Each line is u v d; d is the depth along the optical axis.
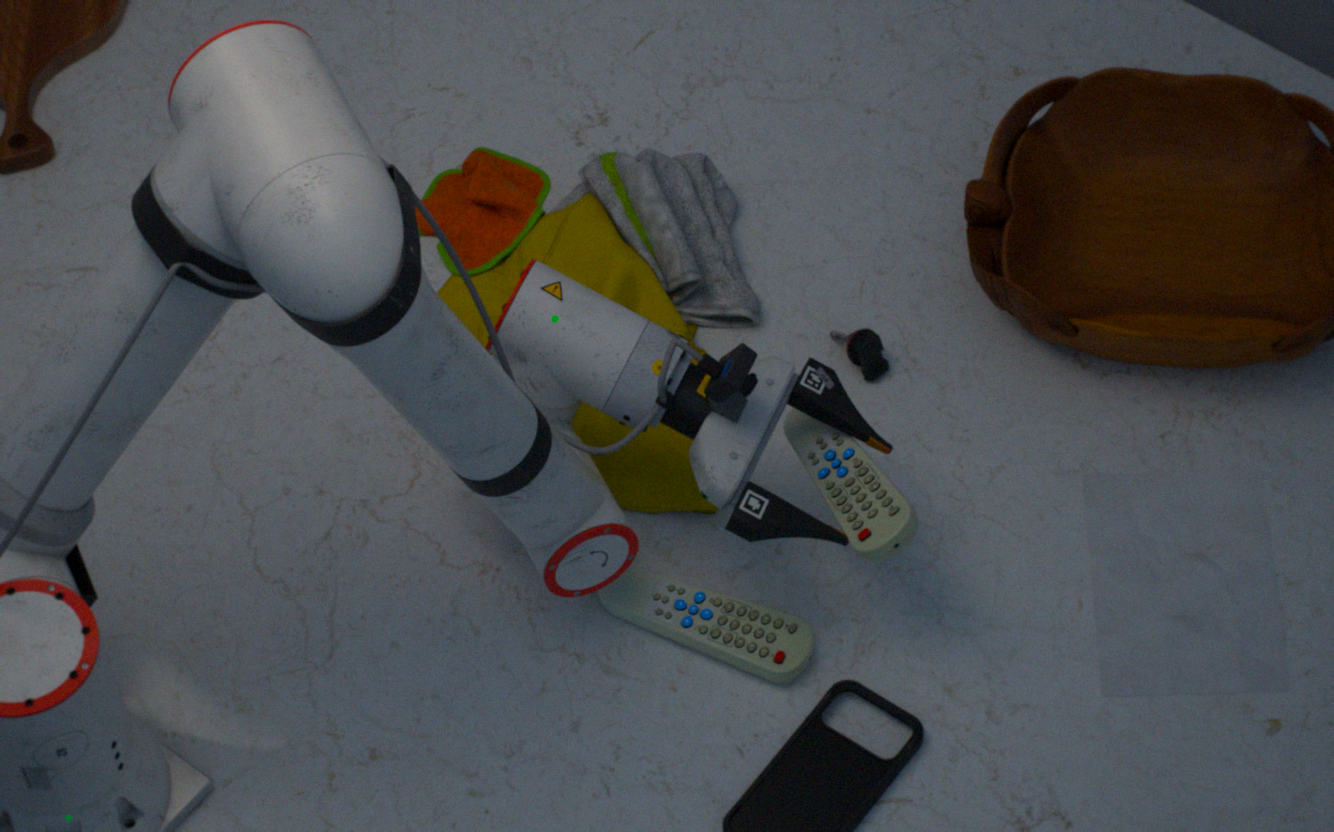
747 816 2.468
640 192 2.755
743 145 2.884
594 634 2.587
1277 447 2.662
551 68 2.950
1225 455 2.660
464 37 2.978
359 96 2.942
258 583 2.632
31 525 2.385
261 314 2.797
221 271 2.273
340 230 2.176
